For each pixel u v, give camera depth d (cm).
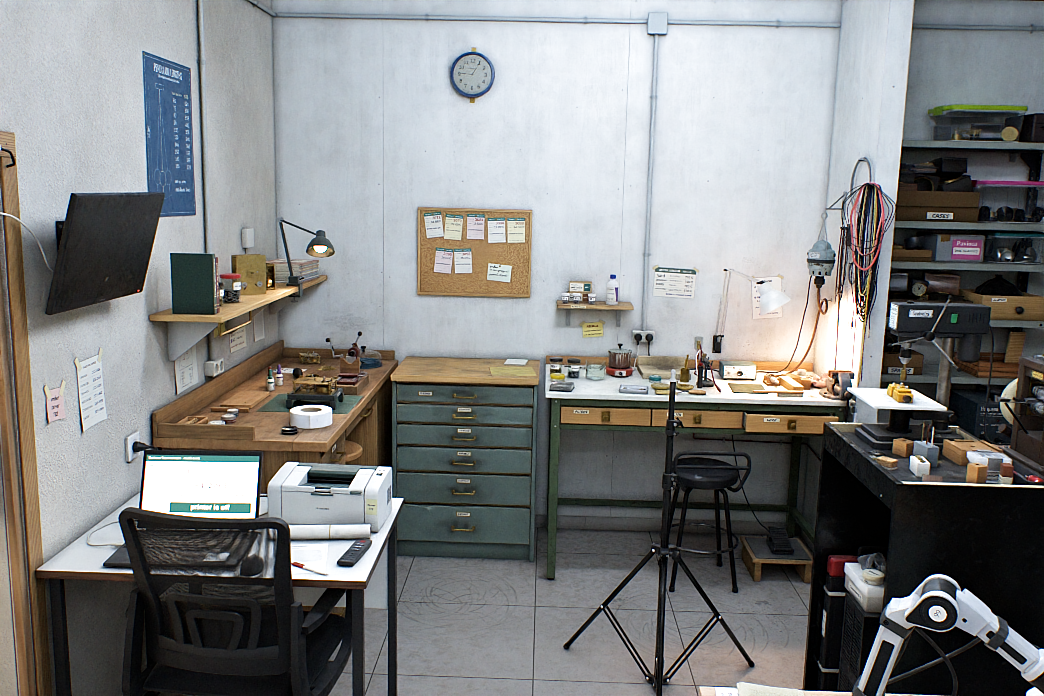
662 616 312.5
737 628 380.0
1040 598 245.2
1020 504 241.1
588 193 458.9
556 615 387.9
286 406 365.2
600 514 486.3
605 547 462.9
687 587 418.3
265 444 320.5
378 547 268.9
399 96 453.8
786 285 463.6
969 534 242.9
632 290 466.3
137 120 304.7
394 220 463.9
